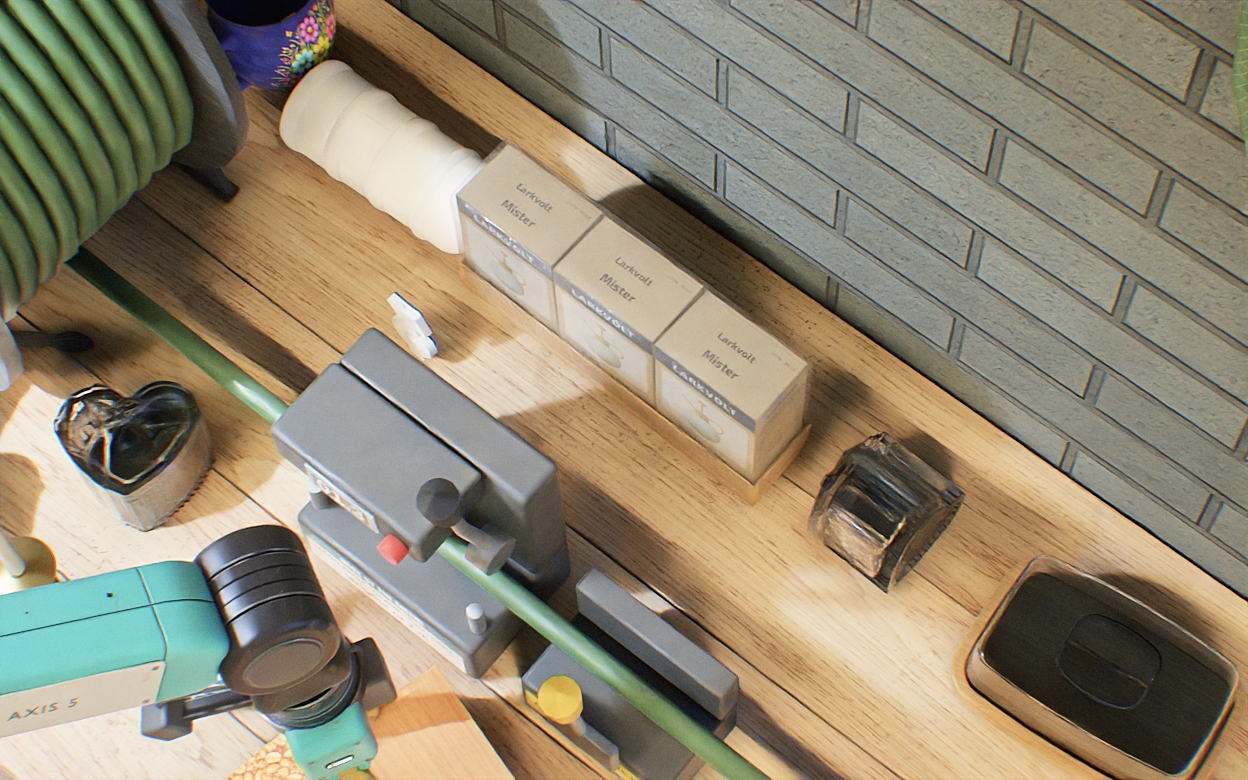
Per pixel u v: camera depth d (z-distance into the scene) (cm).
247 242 192.2
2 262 162.4
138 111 165.7
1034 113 148.0
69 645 130.6
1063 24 138.9
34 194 162.1
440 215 185.2
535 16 185.6
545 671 170.5
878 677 175.5
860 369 186.1
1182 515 175.1
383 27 200.5
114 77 162.6
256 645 134.8
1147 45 134.9
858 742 173.5
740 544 180.2
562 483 182.6
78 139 162.7
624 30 177.1
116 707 134.5
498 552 164.0
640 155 191.7
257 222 192.9
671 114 182.4
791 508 181.3
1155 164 143.3
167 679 134.6
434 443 161.8
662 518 181.2
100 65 161.5
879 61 155.9
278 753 172.7
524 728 174.5
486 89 197.7
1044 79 144.5
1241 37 108.8
